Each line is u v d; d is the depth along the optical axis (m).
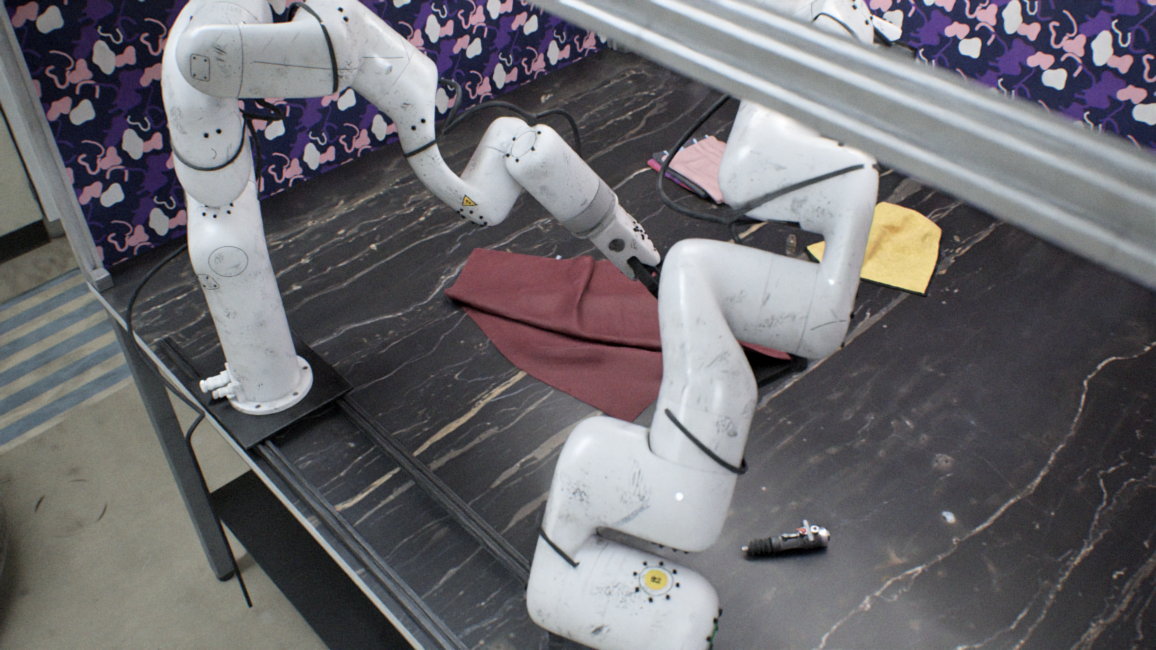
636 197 1.967
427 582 1.312
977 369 1.588
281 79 1.128
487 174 1.271
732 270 0.916
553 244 1.857
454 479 1.440
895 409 1.527
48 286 3.170
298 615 2.265
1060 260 1.791
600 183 1.289
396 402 1.559
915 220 1.855
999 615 1.258
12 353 2.938
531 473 1.446
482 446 1.486
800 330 0.910
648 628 0.883
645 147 2.104
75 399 2.791
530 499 1.410
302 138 1.984
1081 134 0.358
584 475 0.901
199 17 1.126
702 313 0.878
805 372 1.590
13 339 2.984
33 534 2.446
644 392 1.561
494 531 1.345
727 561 1.327
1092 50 1.625
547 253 1.837
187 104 1.215
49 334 2.998
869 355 1.617
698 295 0.885
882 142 0.397
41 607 2.290
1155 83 1.574
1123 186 0.334
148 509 2.499
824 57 0.406
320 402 1.524
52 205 3.224
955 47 1.806
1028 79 1.730
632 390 1.564
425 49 2.087
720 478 0.882
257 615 2.267
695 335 0.875
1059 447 1.463
